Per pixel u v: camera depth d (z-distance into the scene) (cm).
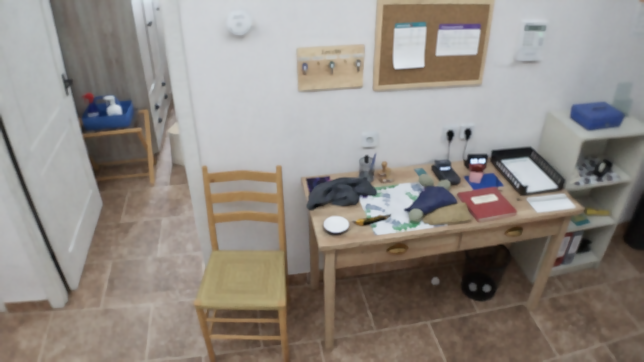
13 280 241.0
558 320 250.7
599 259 278.7
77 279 271.4
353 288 275.4
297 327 251.3
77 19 319.0
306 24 196.9
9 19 206.5
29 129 226.7
